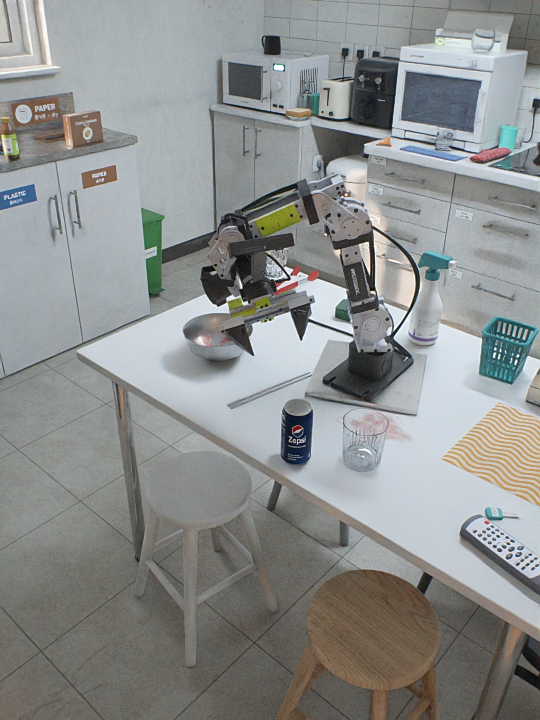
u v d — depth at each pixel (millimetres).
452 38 2911
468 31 2918
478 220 2797
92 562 1974
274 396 1450
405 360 1549
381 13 3334
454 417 1394
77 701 1599
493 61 2657
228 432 1337
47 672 1664
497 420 1385
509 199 2670
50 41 2918
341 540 2037
